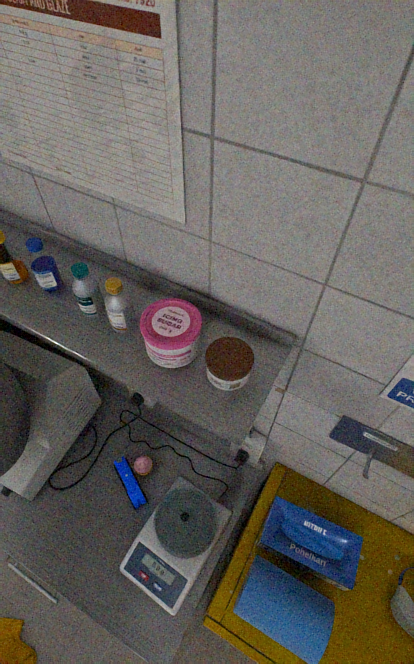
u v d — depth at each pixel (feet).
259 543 3.279
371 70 1.188
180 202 1.972
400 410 2.313
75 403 3.984
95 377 4.766
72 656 5.216
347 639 3.030
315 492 3.696
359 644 3.013
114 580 3.569
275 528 3.281
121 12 1.430
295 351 2.414
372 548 3.416
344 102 1.287
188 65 1.460
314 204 1.614
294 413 2.994
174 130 1.682
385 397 2.275
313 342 2.263
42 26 1.639
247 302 2.303
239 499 4.014
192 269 2.340
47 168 2.319
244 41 1.306
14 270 2.524
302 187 1.586
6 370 3.106
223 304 2.420
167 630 3.354
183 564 3.446
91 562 3.653
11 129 2.226
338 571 3.098
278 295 2.124
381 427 2.541
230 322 2.456
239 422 2.046
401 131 1.265
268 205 1.733
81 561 3.657
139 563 3.502
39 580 5.732
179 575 3.404
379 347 2.023
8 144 2.341
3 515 3.889
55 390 3.574
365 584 3.252
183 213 2.018
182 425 4.414
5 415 2.901
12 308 2.499
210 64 1.417
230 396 2.138
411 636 3.047
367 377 2.253
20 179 2.569
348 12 1.116
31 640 5.312
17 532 3.798
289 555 3.161
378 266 1.674
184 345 2.069
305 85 1.309
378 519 3.560
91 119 1.872
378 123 1.282
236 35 1.305
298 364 2.498
